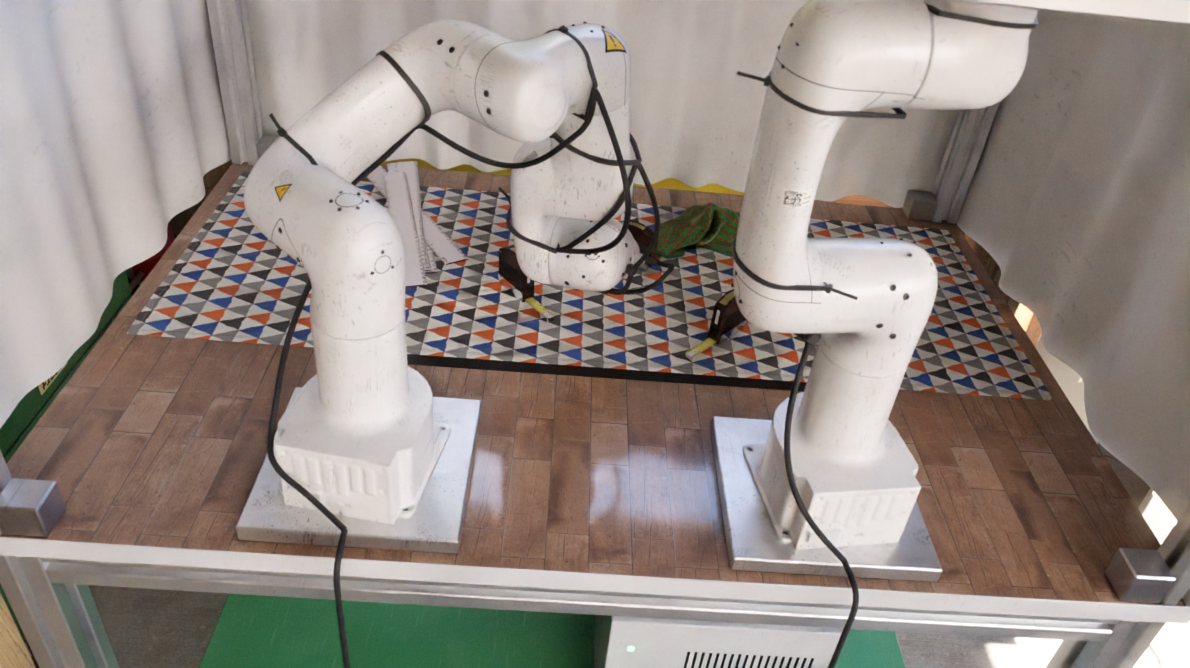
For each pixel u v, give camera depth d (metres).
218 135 1.361
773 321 0.731
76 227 0.987
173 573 0.845
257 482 0.848
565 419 0.987
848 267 0.724
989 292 1.291
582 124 0.828
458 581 0.828
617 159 0.820
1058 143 1.186
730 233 1.324
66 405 0.932
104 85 1.027
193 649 1.654
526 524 0.861
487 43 0.790
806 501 0.815
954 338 1.186
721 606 0.874
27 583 0.860
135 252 1.141
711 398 1.040
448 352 1.061
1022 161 1.296
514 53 0.775
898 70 0.610
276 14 1.314
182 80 1.208
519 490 0.896
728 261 1.291
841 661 1.492
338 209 0.711
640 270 1.246
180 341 1.033
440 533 0.820
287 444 0.787
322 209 0.717
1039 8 0.527
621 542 0.854
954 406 1.070
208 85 1.313
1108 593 0.859
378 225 0.715
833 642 1.209
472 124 1.415
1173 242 0.968
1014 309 2.173
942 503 0.937
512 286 1.163
